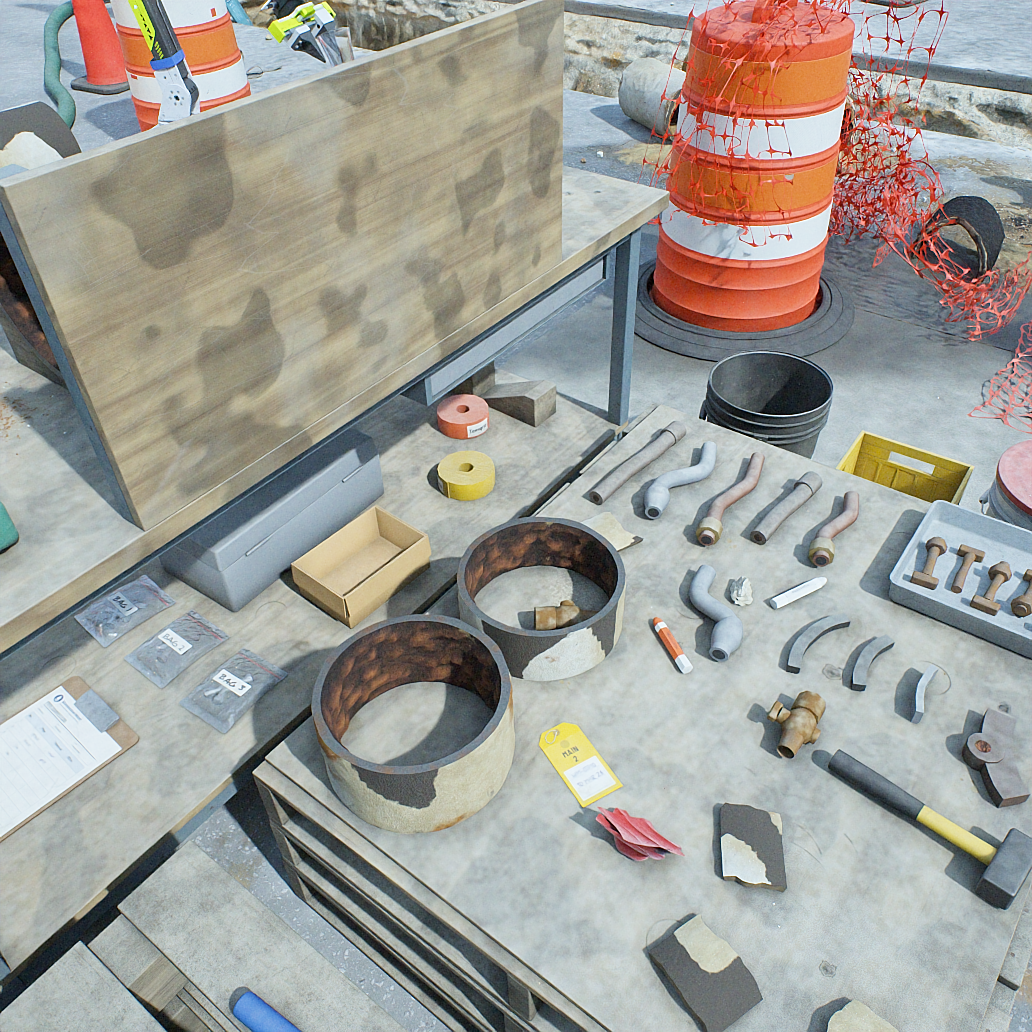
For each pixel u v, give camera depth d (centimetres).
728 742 138.6
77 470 124.3
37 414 134.9
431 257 137.8
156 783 153.5
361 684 142.0
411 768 119.4
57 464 125.5
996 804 129.4
